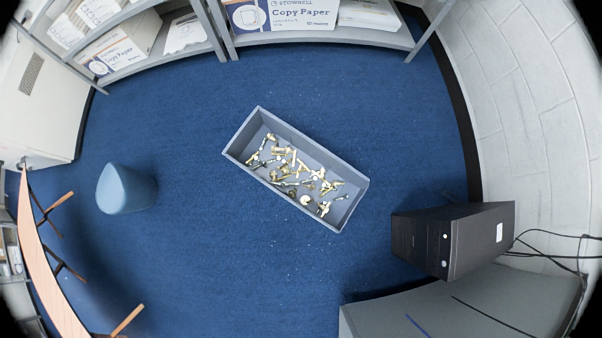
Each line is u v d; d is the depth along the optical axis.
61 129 0.562
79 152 0.753
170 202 0.728
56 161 0.572
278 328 0.647
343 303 0.668
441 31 0.744
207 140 0.772
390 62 0.847
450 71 0.773
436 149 0.775
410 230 0.573
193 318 0.642
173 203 0.728
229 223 0.720
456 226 0.372
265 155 0.752
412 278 0.682
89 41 0.398
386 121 0.792
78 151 0.725
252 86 0.812
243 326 0.645
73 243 0.660
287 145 0.759
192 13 0.758
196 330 0.630
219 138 0.773
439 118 0.801
